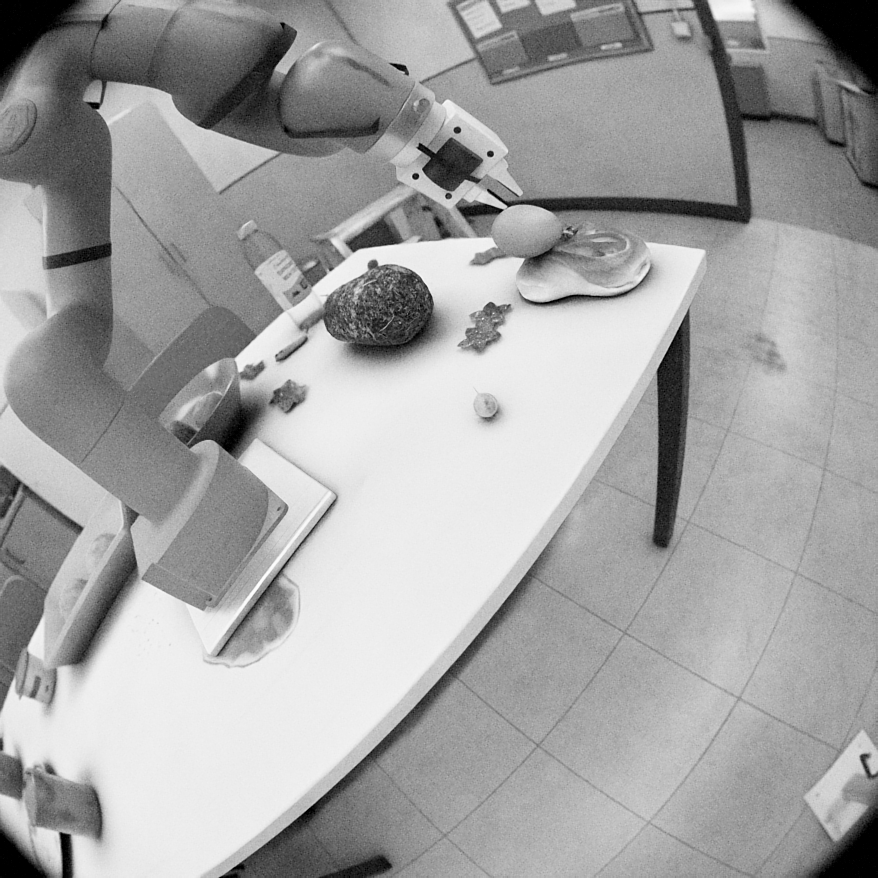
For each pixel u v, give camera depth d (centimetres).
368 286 40.4
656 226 173.9
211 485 30.4
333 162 225.1
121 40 9.1
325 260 123.2
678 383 46.6
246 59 14.6
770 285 115.2
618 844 47.6
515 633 90.9
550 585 94.7
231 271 176.2
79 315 24.5
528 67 148.8
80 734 29.8
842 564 57.4
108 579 41.7
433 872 56.5
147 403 79.5
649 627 76.7
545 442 28.9
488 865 54.4
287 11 141.7
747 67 193.1
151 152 120.7
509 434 31.0
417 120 21.8
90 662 37.9
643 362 29.1
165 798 21.0
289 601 30.1
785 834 28.7
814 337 93.0
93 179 20.5
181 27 10.6
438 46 162.9
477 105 193.9
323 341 58.8
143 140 114.6
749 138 217.2
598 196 202.4
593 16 98.9
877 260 88.6
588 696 73.5
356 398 44.0
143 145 116.0
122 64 10.9
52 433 20.7
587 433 27.7
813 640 53.0
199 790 20.9
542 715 75.1
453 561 26.2
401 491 32.3
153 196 132.6
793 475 76.8
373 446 37.4
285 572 32.4
